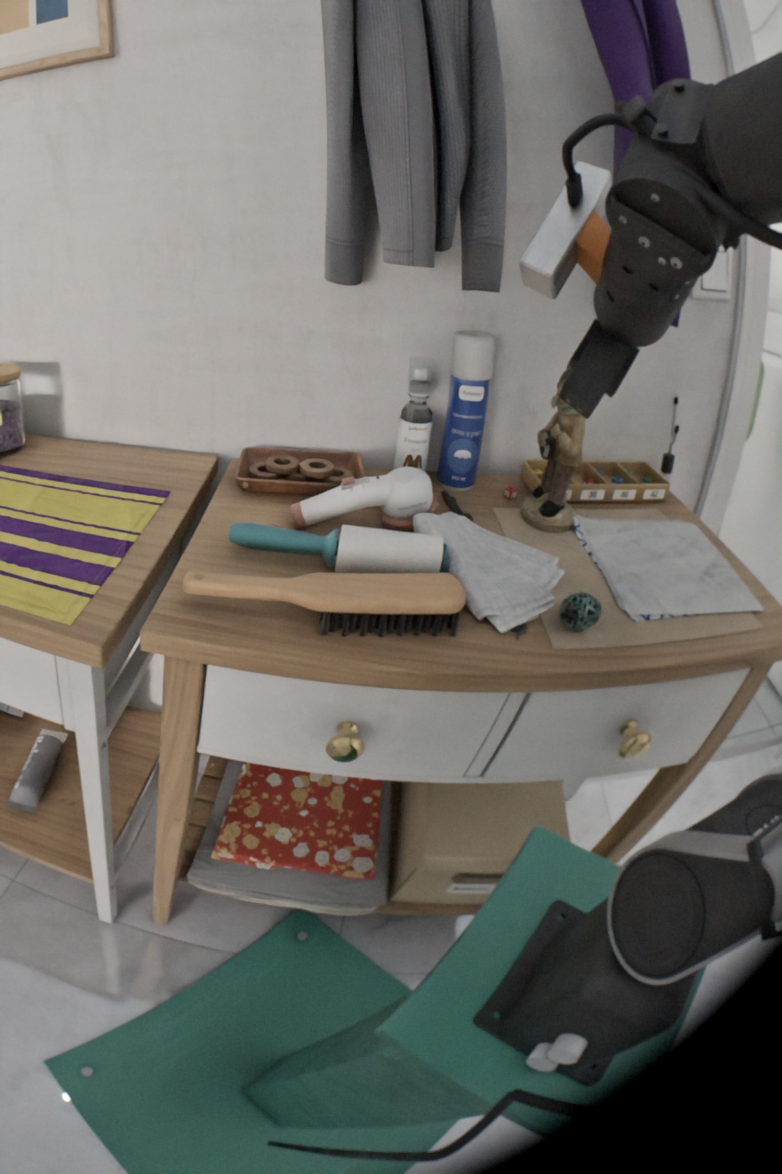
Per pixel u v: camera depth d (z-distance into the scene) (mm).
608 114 171
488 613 327
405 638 342
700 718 185
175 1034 335
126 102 728
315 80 609
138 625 614
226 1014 359
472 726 301
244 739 400
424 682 303
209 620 409
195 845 589
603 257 207
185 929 545
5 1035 342
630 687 229
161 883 516
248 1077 235
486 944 100
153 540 548
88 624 417
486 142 431
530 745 275
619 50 336
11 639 430
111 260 790
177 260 746
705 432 419
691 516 350
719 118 83
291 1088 143
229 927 536
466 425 545
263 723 387
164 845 486
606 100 428
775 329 680
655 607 257
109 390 835
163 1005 392
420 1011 79
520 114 495
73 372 856
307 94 618
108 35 697
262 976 419
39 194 819
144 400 812
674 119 109
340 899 413
